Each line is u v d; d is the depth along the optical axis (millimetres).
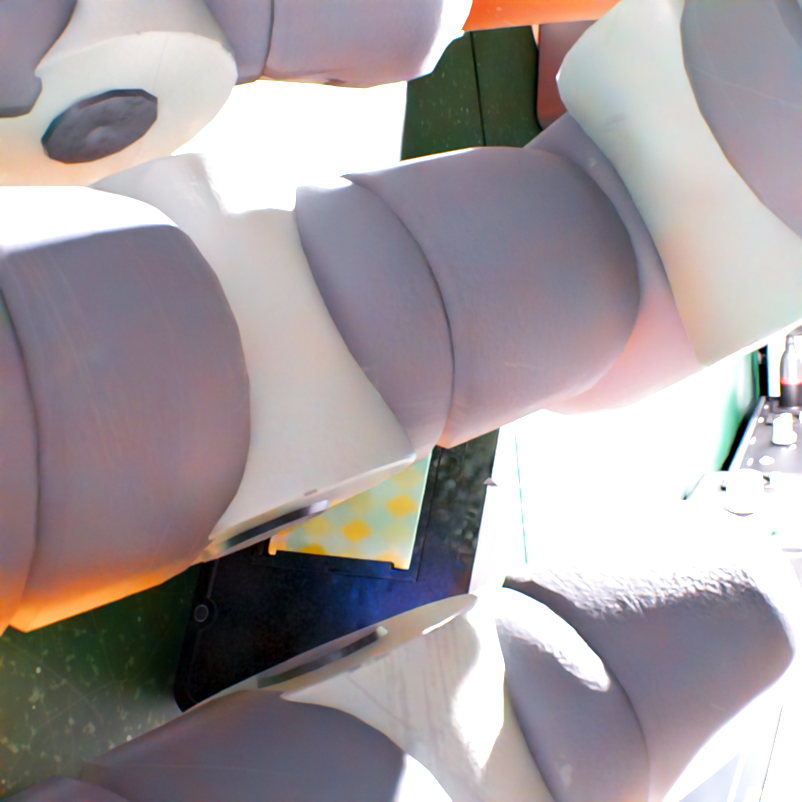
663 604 60
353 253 57
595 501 345
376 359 56
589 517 338
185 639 143
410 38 73
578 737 53
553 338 64
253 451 50
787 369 694
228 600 144
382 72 76
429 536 134
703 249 63
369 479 58
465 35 238
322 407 53
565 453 312
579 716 53
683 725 56
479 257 60
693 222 63
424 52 76
